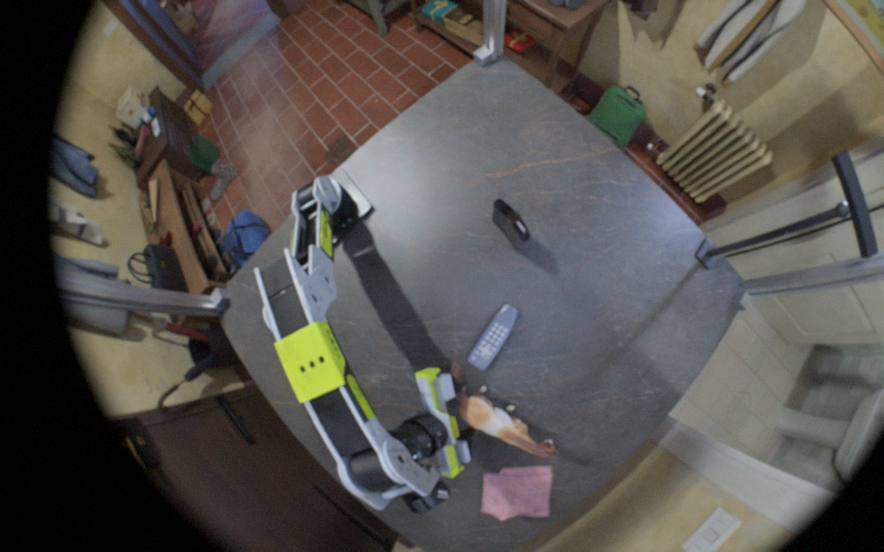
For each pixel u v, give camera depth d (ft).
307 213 1.819
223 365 3.204
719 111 3.522
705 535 0.912
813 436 2.878
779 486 0.802
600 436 1.831
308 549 1.749
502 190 2.389
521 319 2.107
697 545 0.877
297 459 3.229
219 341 3.219
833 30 1.705
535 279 2.197
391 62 6.369
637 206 2.390
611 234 2.314
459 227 2.292
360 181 2.371
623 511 1.689
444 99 2.622
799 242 3.134
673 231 2.337
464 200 2.355
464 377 1.964
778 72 2.672
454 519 1.561
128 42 3.149
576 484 1.694
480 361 1.944
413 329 2.054
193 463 1.581
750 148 3.423
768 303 4.503
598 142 2.549
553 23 3.692
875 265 0.868
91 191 2.170
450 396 1.349
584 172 2.460
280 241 2.188
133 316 2.008
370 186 2.361
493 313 2.114
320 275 1.194
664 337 2.075
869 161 1.731
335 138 5.756
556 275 2.210
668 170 5.760
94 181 2.291
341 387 0.869
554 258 2.247
